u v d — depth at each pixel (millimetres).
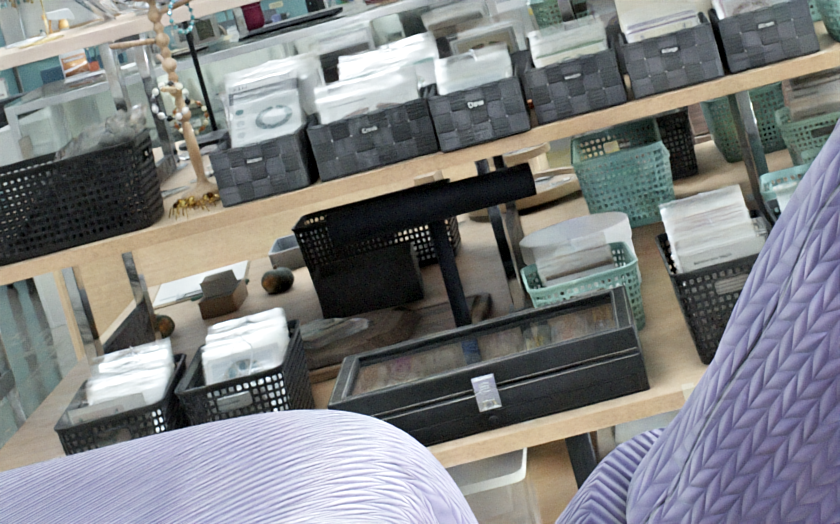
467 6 4715
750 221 3591
